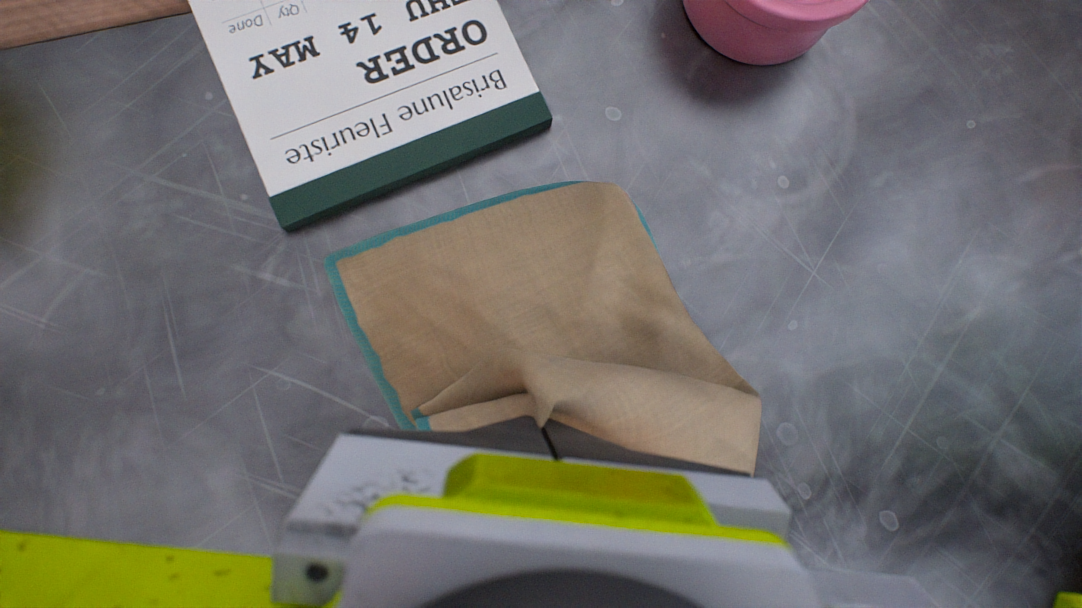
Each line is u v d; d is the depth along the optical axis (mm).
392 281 239
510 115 248
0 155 240
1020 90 277
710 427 204
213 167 246
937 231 265
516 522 78
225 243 242
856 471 249
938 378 256
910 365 256
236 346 237
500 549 74
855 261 260
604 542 76
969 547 248
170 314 237
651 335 234
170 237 241
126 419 231
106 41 249
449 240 241
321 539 89
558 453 126
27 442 227
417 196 250
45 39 249
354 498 97
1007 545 249
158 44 251
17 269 235
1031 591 247
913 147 270
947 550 247
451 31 252
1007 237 267
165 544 226
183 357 235
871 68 273
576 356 229
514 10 264
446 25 252
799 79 270
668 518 83
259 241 243
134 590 88
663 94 264
